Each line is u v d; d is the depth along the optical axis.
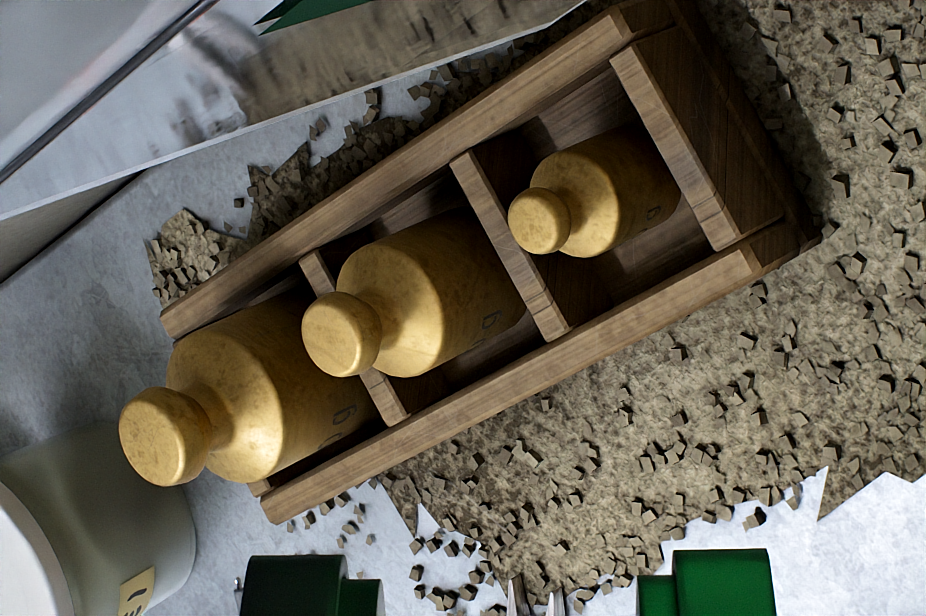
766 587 0.110
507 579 0.676
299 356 0.635
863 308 0.558
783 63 0.552
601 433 0.632
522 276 0.586
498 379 0.604
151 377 0.758
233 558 0.761
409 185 0.604
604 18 0.542
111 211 0.744
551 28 0.597
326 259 0.635
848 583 0.593
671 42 0.550
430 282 0.586
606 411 0.628
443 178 0.626
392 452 0.640
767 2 0.550
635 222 0.559
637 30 0.542
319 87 0.173
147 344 0.754
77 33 0.122
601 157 0.554
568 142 0.592
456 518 0.682
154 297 0.744
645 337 0.610
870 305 0.559
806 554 0.599
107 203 0.745
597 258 0.599
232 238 0.707
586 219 0.553
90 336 0.773
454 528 0.682
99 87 0.134
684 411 0.609
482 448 0.664
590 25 0.546
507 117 0.573
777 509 0.601
